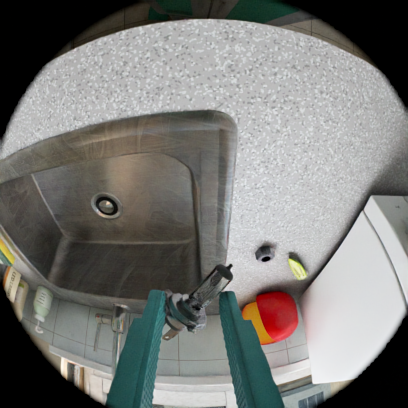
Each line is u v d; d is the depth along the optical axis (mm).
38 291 415
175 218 492
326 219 271
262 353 86
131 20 564
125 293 448
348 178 218
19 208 312
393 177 215
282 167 207
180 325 147
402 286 138
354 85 132
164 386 450
